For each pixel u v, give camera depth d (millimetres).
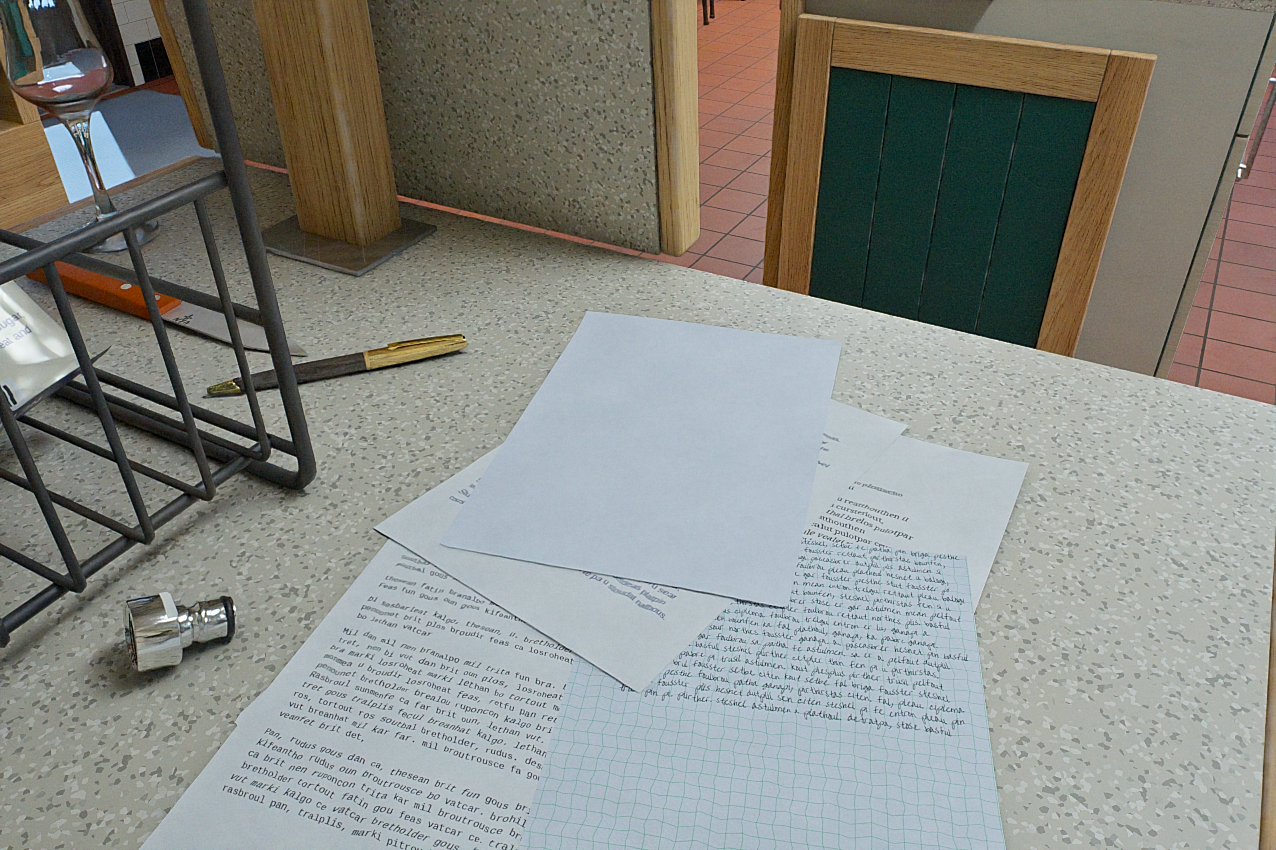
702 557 418
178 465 476
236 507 451
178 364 551
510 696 361
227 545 430
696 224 653
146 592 407
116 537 435
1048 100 1478
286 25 597
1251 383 2179
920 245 1688
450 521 439
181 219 710
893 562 417
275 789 331
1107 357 1686
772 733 347
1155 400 516
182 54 762
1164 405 512
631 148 614
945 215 1641
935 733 347
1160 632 386
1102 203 1510
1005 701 360
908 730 348
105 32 3872
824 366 544
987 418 504
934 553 421
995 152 1552
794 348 558
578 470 468
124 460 366
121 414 501
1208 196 1489
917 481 462
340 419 507
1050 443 486
